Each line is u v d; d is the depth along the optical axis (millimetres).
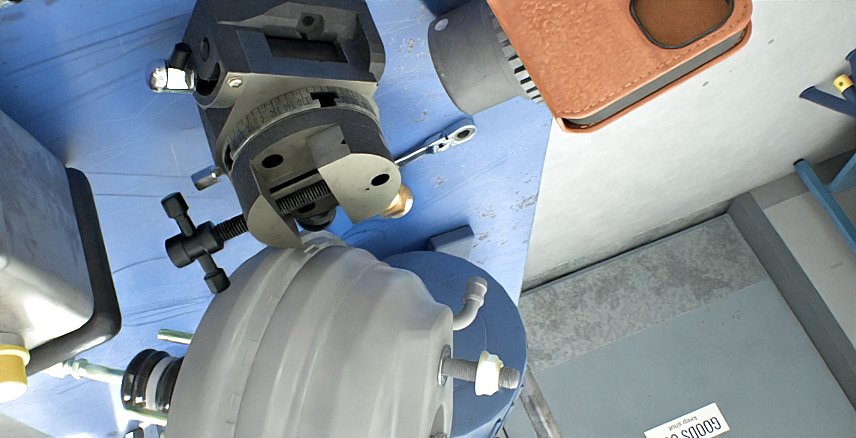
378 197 405
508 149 606
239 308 383
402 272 440
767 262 3222
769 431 2956
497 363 415
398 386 400
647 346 3138
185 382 378
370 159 371
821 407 2981
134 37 378
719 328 3151
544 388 3091
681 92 2313
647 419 3010
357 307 397
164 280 582
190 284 601
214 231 394
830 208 3070
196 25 374
